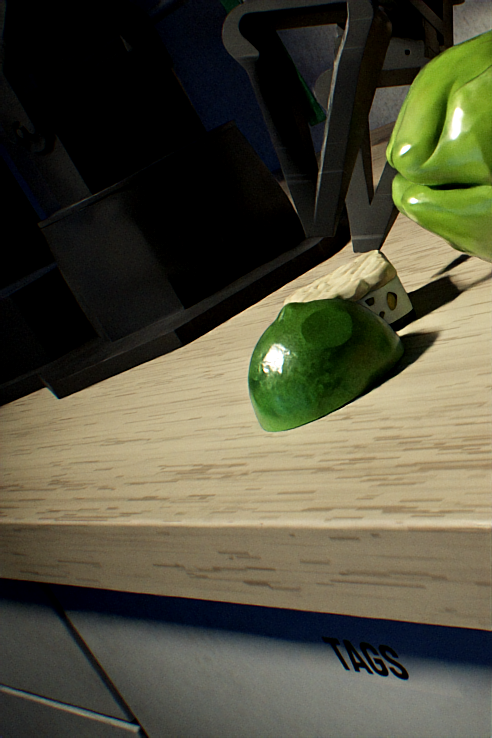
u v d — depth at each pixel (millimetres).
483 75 345
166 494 350
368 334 354
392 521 252
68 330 666
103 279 605
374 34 372
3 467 504
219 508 314
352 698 360
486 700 307
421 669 320
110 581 381
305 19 383
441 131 348
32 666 579
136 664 475
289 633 363
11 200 4132
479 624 249
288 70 388
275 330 356
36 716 628
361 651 338
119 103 627
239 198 615
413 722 342
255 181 635
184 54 1294
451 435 281
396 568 259
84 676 531
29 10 597
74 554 389
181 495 342
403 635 317
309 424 345
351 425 325
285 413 348
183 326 561
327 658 355
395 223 592
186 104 660
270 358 350
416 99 355
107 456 431
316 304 361
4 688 647
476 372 315
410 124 353
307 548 281
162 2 977
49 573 417
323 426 337
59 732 615
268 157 1296
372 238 436
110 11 635
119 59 633
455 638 300
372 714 357
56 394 592
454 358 336
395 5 426
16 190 4149
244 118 1286
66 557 396
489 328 346
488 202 347
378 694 347
